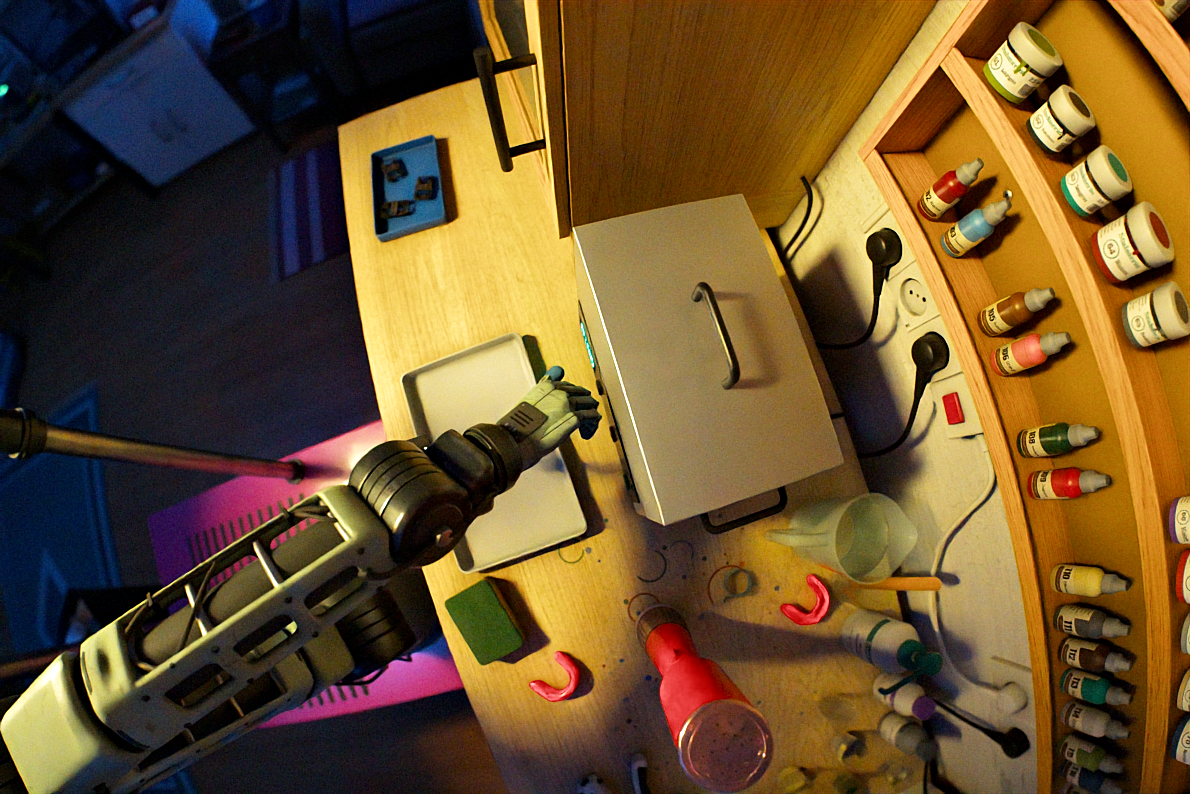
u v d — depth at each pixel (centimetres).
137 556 133.0
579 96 31.8
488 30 54.5
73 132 98.5
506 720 54.5
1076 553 29.9
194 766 120.5
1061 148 19.9
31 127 80.9
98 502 134.4
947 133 31.8
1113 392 19.7
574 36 25.9
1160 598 16.9
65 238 153.2
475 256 63.9
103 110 101.3
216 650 21.6
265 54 113.1
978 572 45.1
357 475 34.0
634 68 30.3
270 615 24.6
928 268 33.7
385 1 123.0
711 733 26.4
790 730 55.3
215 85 125.5
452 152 66.6
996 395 32.1
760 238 41.2
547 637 56.5
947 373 39.5
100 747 14.7
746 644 57.1
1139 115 14.8
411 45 139.1
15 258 123.4
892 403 55.4
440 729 130.8
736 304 40.0
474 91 68.8
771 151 46.2
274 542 79.2
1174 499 17.5
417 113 67.9
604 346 42.5
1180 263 15.9
